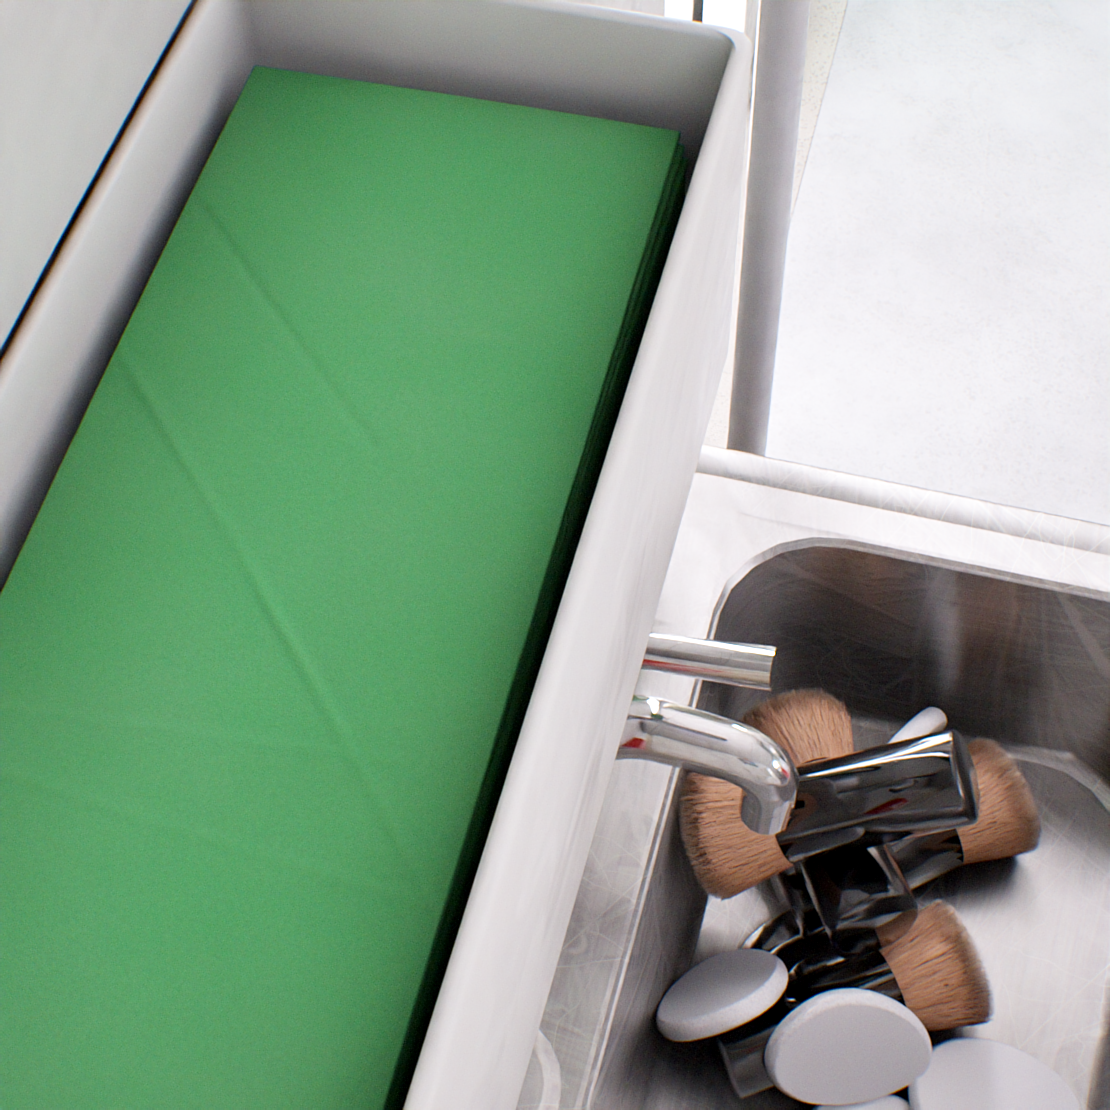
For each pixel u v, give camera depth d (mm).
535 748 323
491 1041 337
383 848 335
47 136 369
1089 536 906
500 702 350
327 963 324
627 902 814
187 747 346
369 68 447
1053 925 935
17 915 329
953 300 2131
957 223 2193
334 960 324
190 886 331
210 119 437
